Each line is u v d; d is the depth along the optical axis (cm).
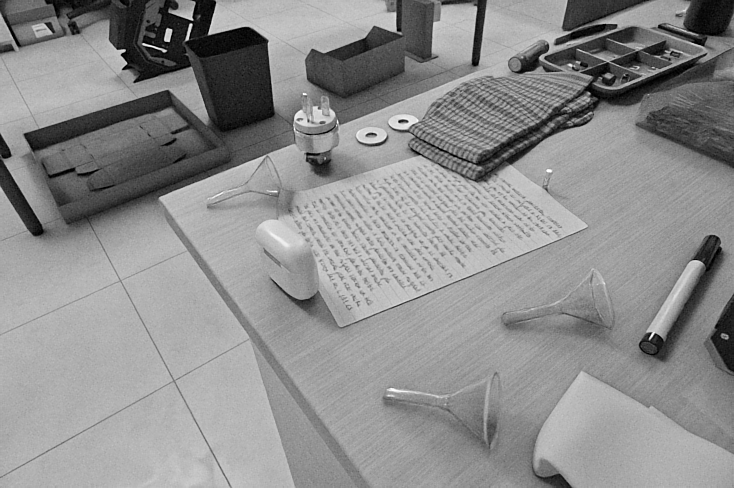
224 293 36.6
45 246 153.2
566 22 259.7
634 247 37.6
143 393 115.4
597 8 266.6
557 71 56.5
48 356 123.7
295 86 226.1
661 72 55.0
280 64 243.7
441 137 46.3
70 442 107.4
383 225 40.2
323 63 215.3
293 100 216.5
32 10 261.5
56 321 131.7
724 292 34.2
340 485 48.6
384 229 39.8
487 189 43.2
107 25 289.9
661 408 28.2
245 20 288.8
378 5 300.2
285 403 54.1
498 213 40.8
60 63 252.7
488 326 32.7
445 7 294.2
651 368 30.1
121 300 136.3
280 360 31.4
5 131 204.8
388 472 26.1
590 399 28.0
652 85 56.1
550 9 286.4
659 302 33.7
